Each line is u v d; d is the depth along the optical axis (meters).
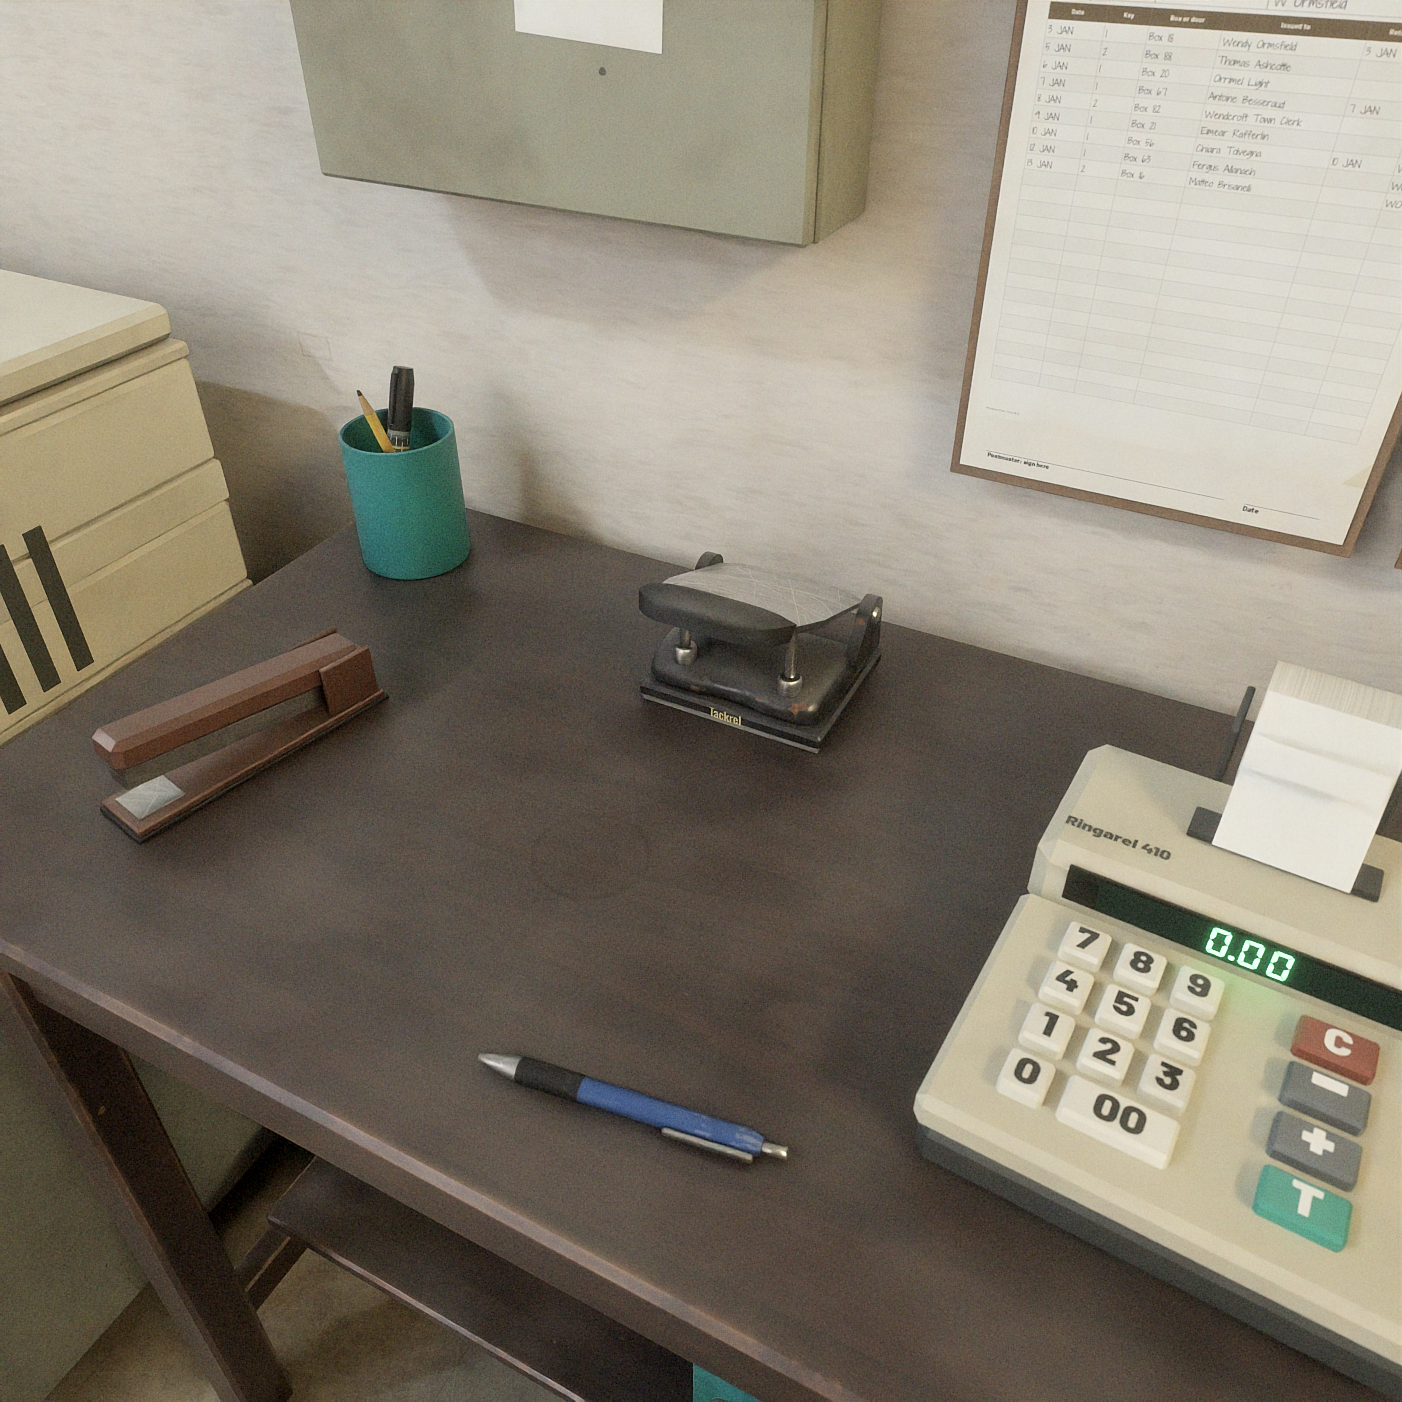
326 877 0.611
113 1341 1.131
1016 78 0.585
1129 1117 0.438
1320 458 0.615
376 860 0.621
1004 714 0.722
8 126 0.974
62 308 0.865
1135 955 0.500
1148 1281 0.444
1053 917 0.526
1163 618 0.733
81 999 0.559
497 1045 0.528
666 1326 0.447
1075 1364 0.420
